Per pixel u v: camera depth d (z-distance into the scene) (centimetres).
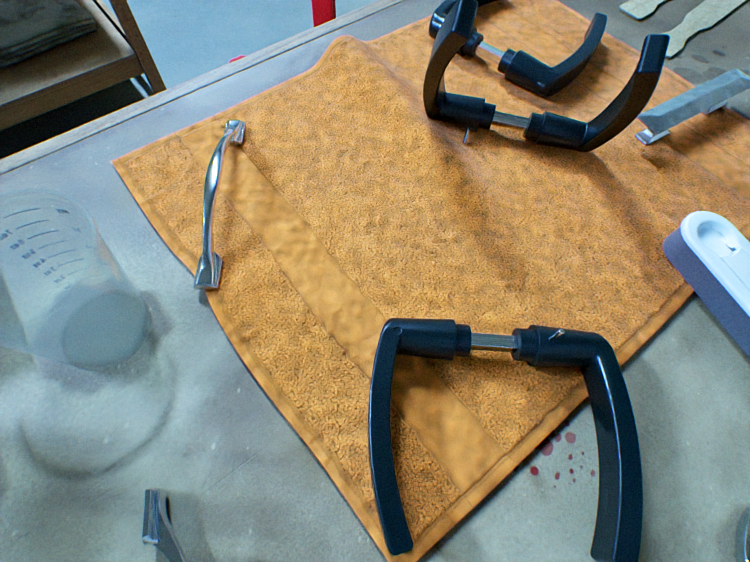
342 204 31.4
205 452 23.6
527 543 22.1
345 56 36.9
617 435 22.1
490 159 33.9
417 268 29.0
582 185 32.9
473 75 38.6
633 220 31.5
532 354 24.4
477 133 35.2
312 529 22.1
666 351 27.2
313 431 23.9
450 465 23.3
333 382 25.2
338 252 29.4
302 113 35.7
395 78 36.2
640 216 31.7
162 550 20.5
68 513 22.1
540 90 36.2
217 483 22.9
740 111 38.1
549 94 36.7
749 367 26.9
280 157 33.3
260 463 23.5
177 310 27.6
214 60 177.7
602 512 21.8
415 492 22.6
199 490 22.8
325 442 23.7
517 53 36.2
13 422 24.1
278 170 32.7
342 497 22.8
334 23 42.4
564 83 37.0
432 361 26.0
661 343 27.5
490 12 43.3
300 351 26.1
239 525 22.1
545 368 26.0
